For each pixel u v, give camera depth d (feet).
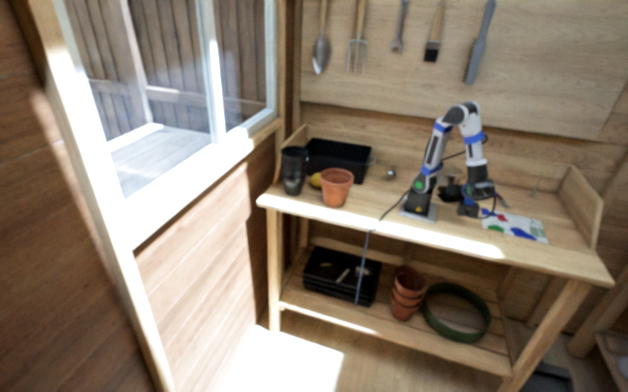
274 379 5.104
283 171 4.215
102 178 2.083
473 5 3.976
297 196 4.425
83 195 2.111
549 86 4.118
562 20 3.774
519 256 3.549
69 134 1.868
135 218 2.522
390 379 5.167
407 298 4.798
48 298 2.025
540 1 3.758
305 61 4.970
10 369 1.891
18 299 1.855
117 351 2.692
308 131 5.534
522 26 3.919
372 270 5.704
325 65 4.901
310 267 5.703
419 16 4.212
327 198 4.156
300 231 6.896
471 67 4.058
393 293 5.138
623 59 3.764
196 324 3.852
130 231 2.457
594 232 3.697
